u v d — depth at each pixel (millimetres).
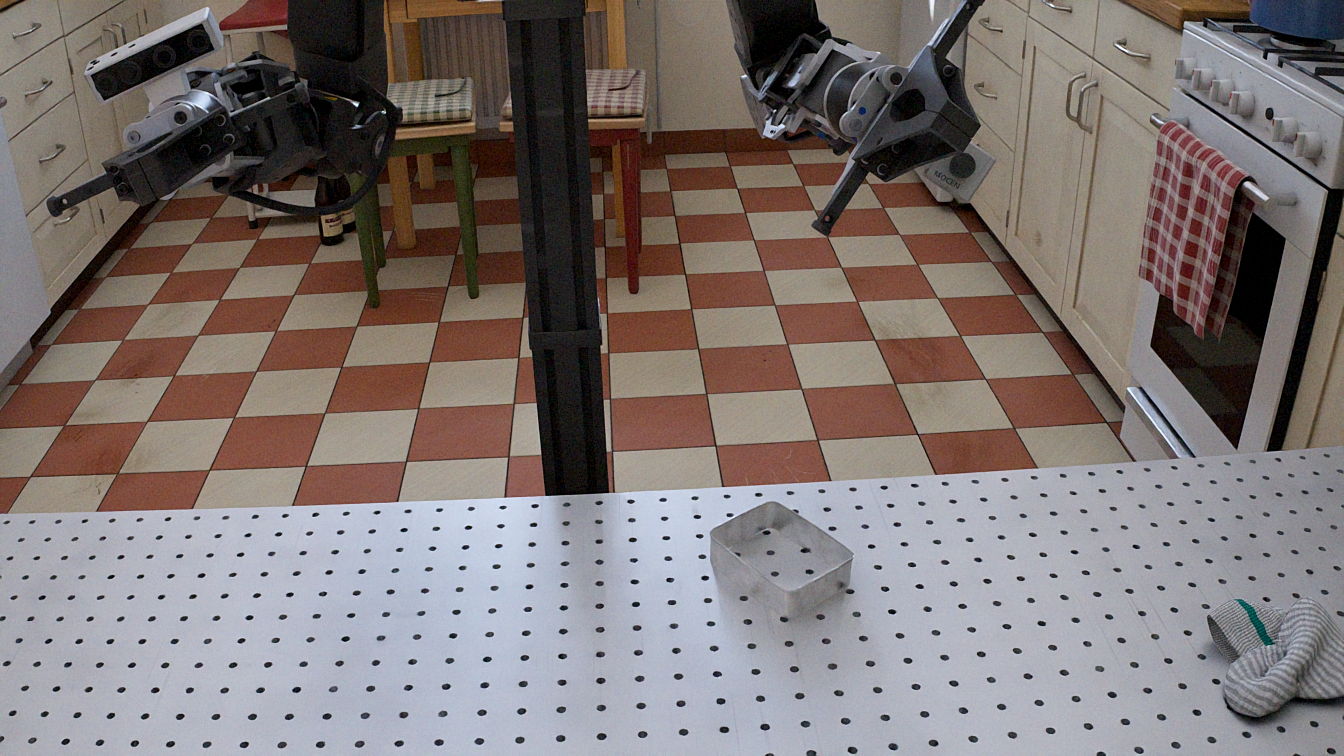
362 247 2803
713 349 2670
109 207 3093
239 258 3191
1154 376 2035
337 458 2297
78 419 2437
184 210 3544
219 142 675
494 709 732
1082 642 774
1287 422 1657
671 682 753
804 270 3039
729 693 744
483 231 3309
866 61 791
